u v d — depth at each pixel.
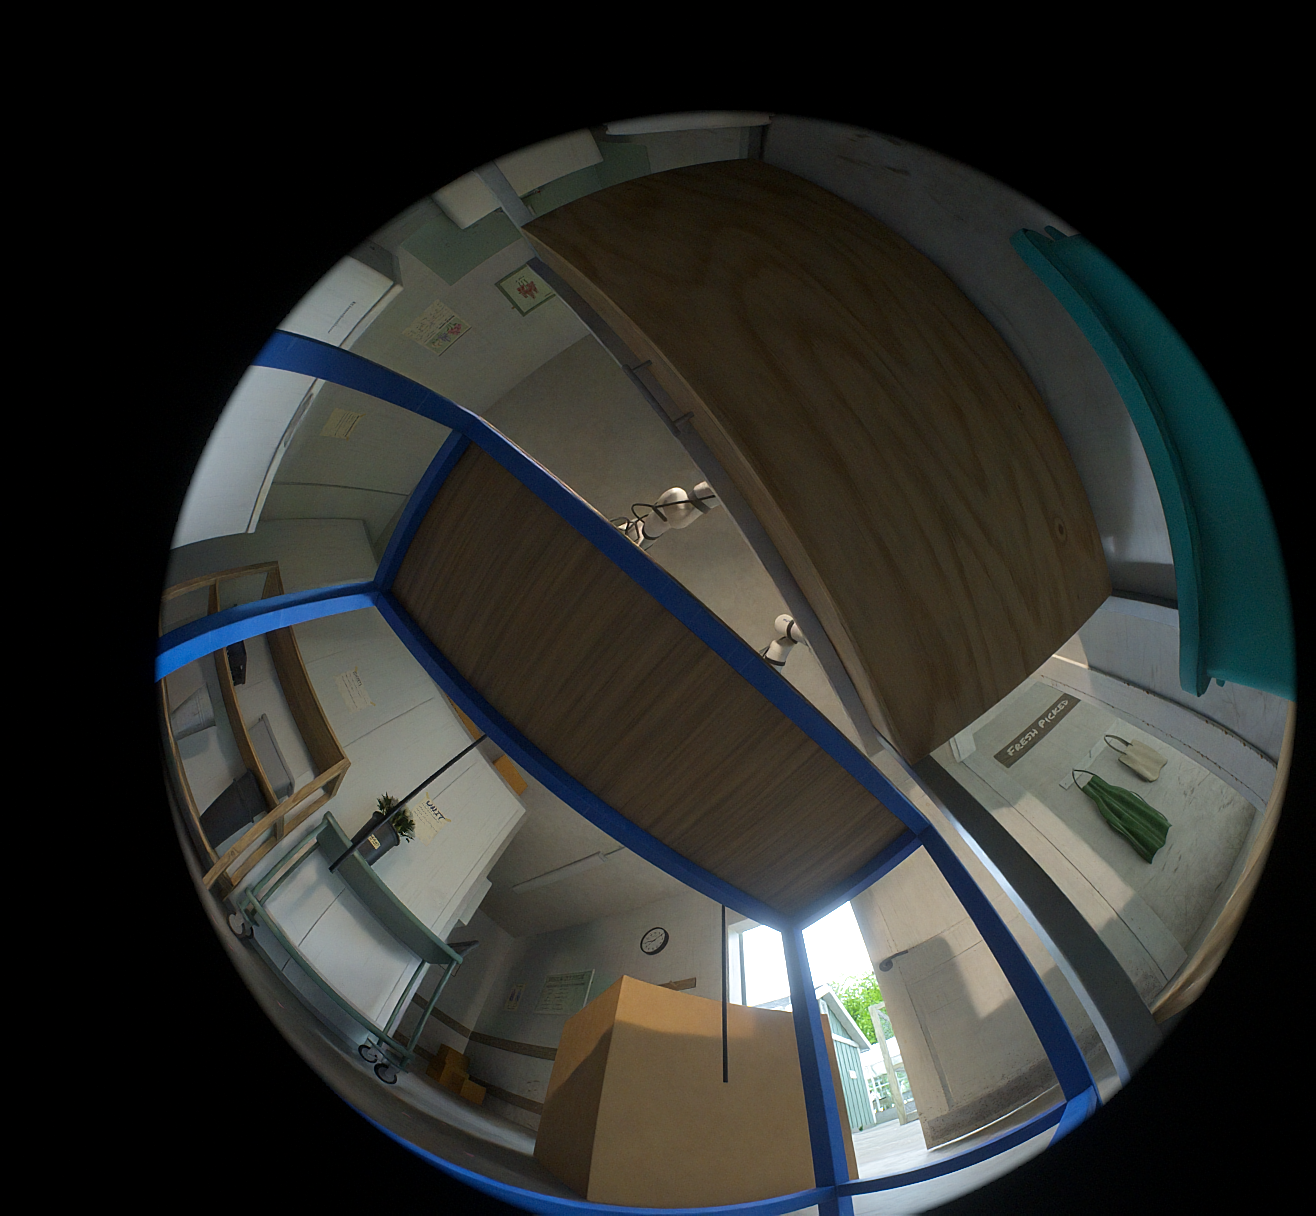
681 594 0.461
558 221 0.185
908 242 0.229
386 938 0.813
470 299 0.764
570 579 0.485
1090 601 0.414
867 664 0.443
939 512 0.388
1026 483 0.366
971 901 0.391
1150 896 0.557
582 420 1.988
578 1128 0.268
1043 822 1.220
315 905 0.532
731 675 0.527
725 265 0.273
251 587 0.586
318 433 0.670
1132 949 0.340
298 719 0.848
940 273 0.242
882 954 1.180
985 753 2.410
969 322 0.280
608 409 1.975
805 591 0.549
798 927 0.646
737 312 0.307
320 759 0.904
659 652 0.517
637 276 0.275
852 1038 4.779
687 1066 0.526
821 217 0.211
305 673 0.792
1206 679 0.076
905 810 0.563
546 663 0.518
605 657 0.517
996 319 0.267
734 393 0.348
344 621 1.405
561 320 1.437
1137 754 1.191
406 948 0.880
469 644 0.506
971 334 0.290
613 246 0.242
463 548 0.462
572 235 0.215
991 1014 0.617
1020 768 2.030
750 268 0.275
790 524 0.396
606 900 3.154
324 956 0.399
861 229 0.217
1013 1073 0.308
